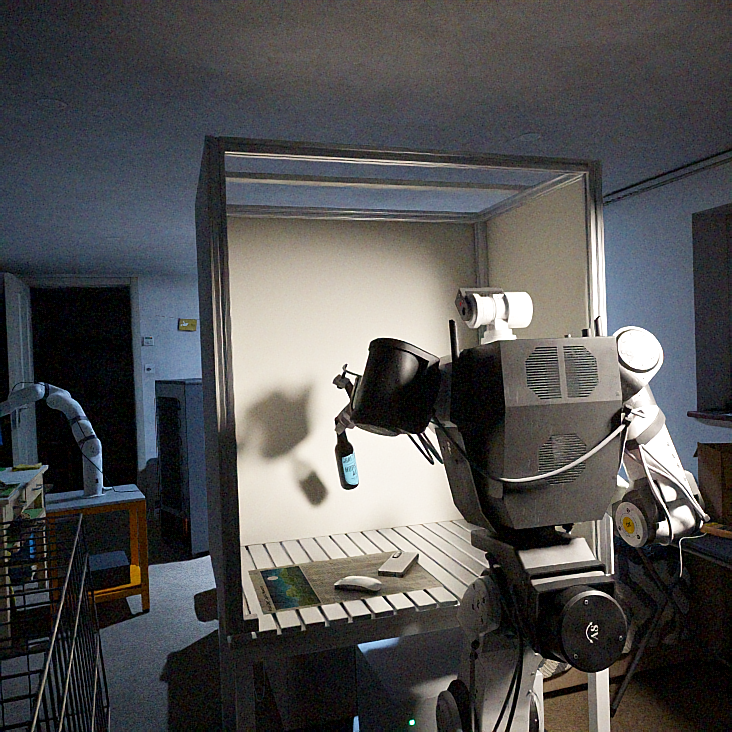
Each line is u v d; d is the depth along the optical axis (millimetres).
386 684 1606
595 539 1538
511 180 2959
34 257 4605
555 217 1693
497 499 981
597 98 2007
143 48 1577
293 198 3148
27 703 2495
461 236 2065
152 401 5736
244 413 1864
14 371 4652
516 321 1165
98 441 3331
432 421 1137
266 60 1666
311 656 1966
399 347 1062
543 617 942
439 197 3239
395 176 2819
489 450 999
